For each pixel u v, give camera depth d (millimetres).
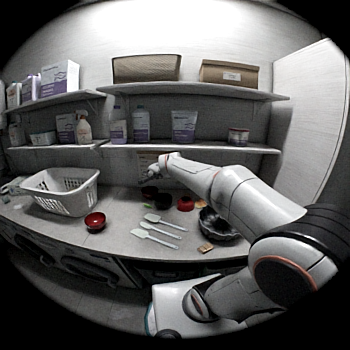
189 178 244
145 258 463
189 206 783
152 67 550
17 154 947
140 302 673
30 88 559
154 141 811
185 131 747
